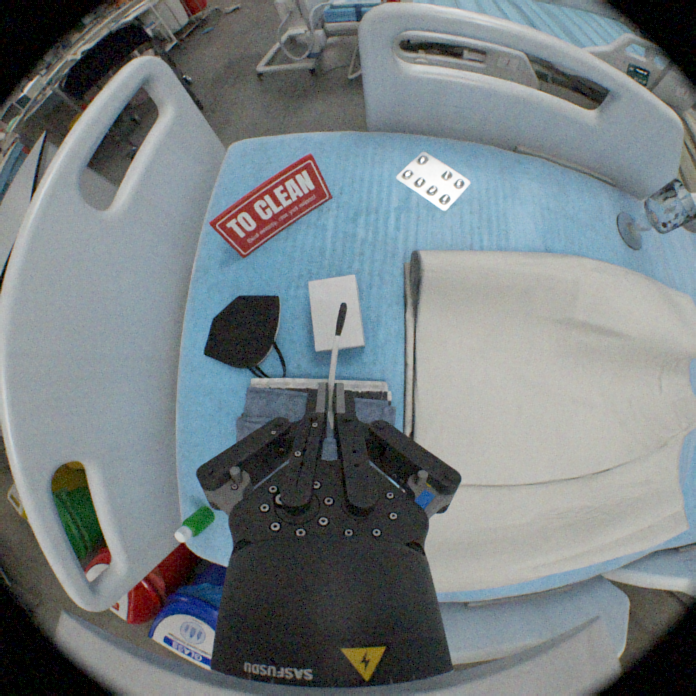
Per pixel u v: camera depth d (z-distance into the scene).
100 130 0.191
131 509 0.327
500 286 0.312
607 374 0.328
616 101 0.194
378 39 0.236
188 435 0.402
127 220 0.300
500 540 0.314
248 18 1.379
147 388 0.392
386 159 0.395
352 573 0.057
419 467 0.125
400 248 0.385
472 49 0.711
